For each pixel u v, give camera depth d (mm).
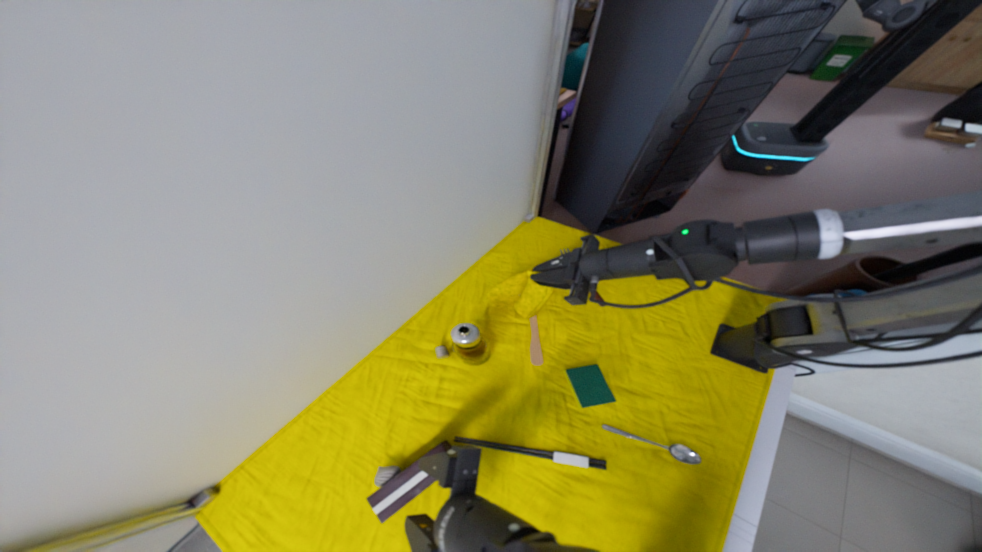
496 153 459
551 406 467
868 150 2055
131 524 330
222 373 309
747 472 407
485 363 516
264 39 180
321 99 225
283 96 205
